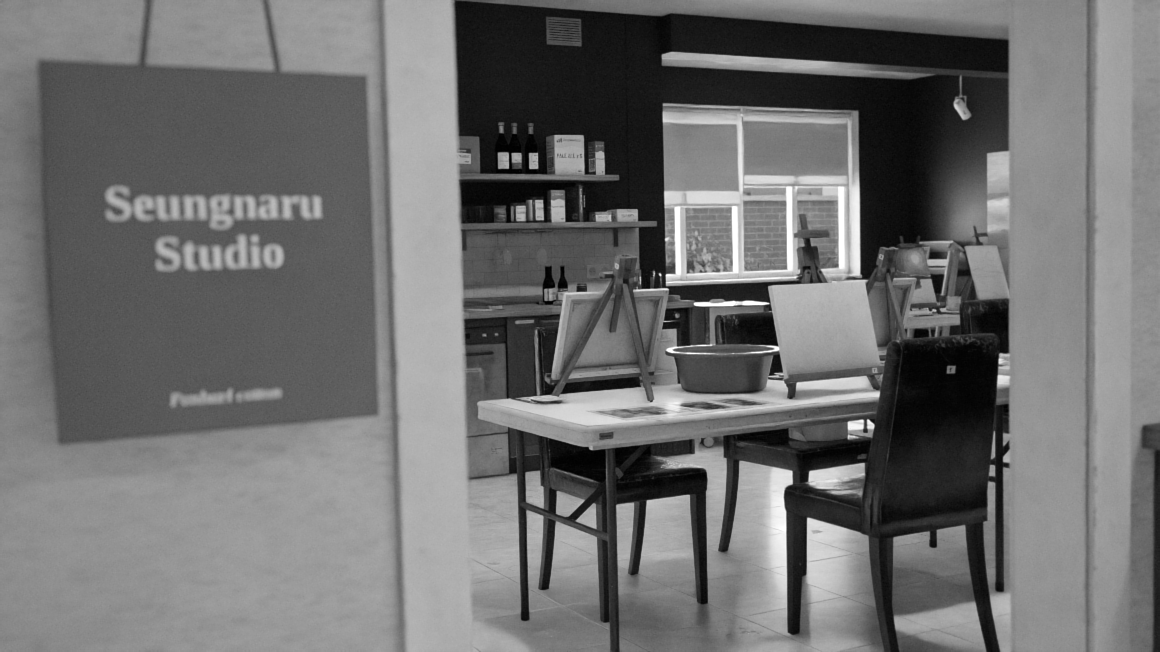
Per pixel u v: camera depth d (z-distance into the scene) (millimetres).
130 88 1253
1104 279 2020
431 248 1463
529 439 6881
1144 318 2098
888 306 4644
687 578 4636
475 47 7263
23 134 1267
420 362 1463
